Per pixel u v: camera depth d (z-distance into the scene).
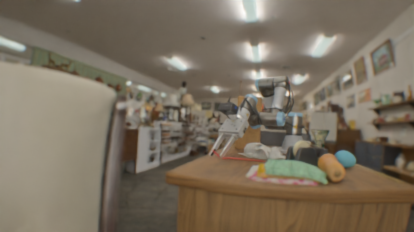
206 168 0.526
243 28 4.071
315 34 3.851
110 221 0.265
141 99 13.565
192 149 6.272
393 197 0.295
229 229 0.415
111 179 0.282
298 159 0.535
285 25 3.699
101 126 0.357
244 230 0.405
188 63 6.945
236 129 0.734
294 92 10.617
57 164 0.268
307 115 10.623
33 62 1.854
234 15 3.565
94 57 5.937
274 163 0.493
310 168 0.441
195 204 0.444
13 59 5.091
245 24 3.882
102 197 0.340
